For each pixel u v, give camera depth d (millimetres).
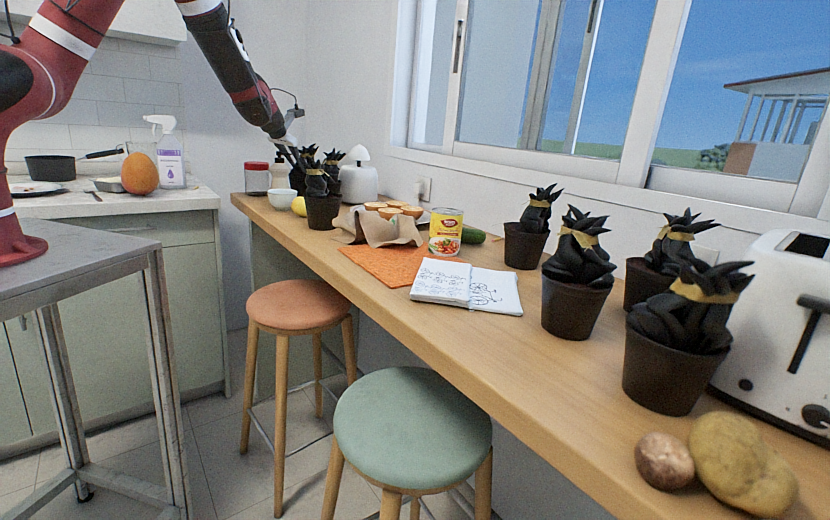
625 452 393
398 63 1469
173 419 1021
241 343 2118
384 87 1523
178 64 1736
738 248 707
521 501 1205
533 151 1042
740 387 458
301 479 1362
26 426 1304
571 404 456
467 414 796
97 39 861
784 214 650
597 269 588
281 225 1071
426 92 1581
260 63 1938
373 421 756
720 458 333
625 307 714
